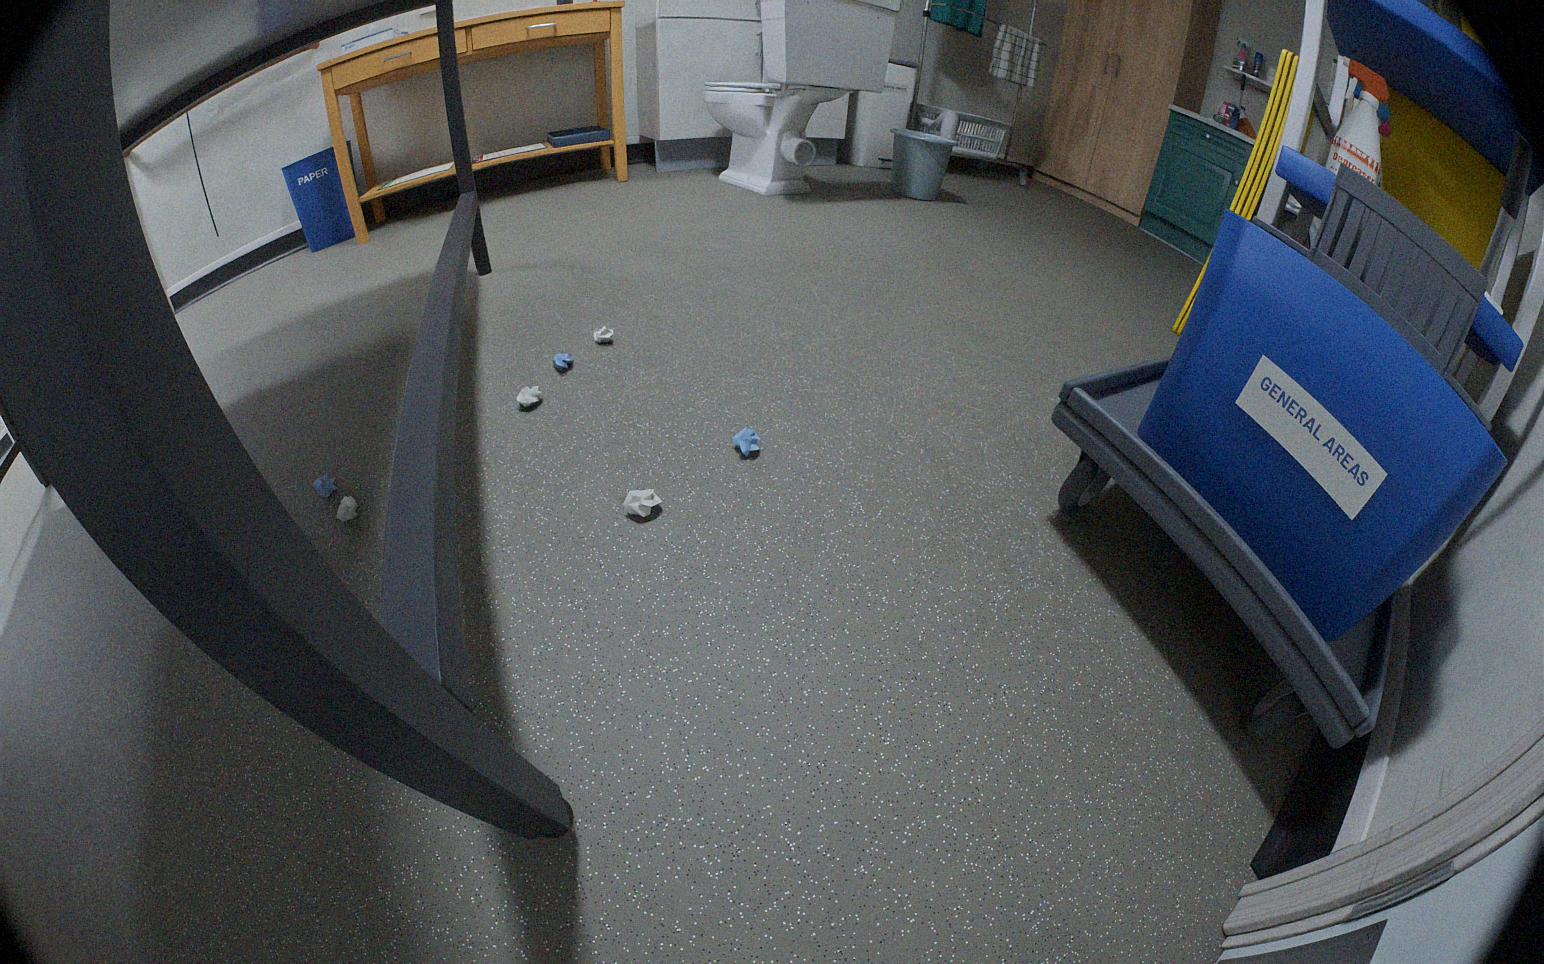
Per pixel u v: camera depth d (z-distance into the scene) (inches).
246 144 43.17
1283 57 11.11
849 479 24.64
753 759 15.43
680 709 16.51
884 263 46.49
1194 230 81.00
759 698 16.94
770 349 32.90
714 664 17.76
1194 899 10.48
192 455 2.73
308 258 56.48
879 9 42.63
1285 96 12.70
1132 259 67.50
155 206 36.61
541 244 48.42
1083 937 10.58
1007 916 11.54
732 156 67.27
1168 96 71.04
